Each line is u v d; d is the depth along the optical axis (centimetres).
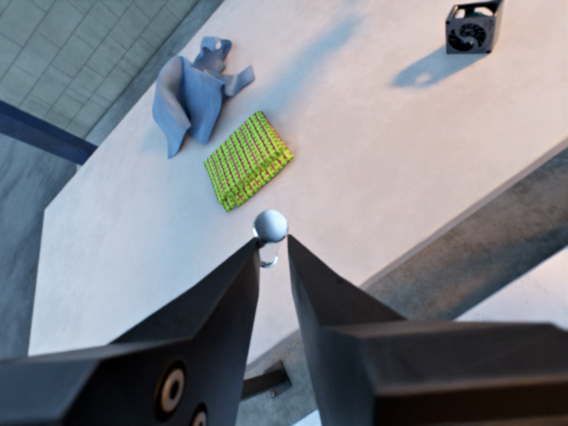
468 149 26.5
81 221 68.2
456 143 27.3
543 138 23.6
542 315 22.3
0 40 237.9
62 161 340.3
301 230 33.4
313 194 34.3
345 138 34.6
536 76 25.5
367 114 34.0
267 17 54.1
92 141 307.1
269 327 31.3
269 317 31.8
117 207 60.6
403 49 34.4
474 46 28.6
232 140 43.3
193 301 6.1
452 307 84.7
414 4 35.9
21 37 242.3
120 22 264.7
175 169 53.2
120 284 50.0
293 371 103.9
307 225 33.2
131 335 5.1
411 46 34.0
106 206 63.6
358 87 36.2
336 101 37.4
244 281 7.9
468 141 26.8
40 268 71.9
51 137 151.4
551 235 78.3
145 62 297.6
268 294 32.9
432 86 30.7
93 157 78.5
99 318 49.9
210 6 259.9
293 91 42.7
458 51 30.0
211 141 50.0
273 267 33.8
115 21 262.5
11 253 325.1
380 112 33.1
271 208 37.1
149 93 72.6
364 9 40.5
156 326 5.3
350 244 29.6
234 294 7.1
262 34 53.0
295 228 34.0
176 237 45.9
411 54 33.6
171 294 41.9
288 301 31.2
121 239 55.1
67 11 243.4
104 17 257.0
